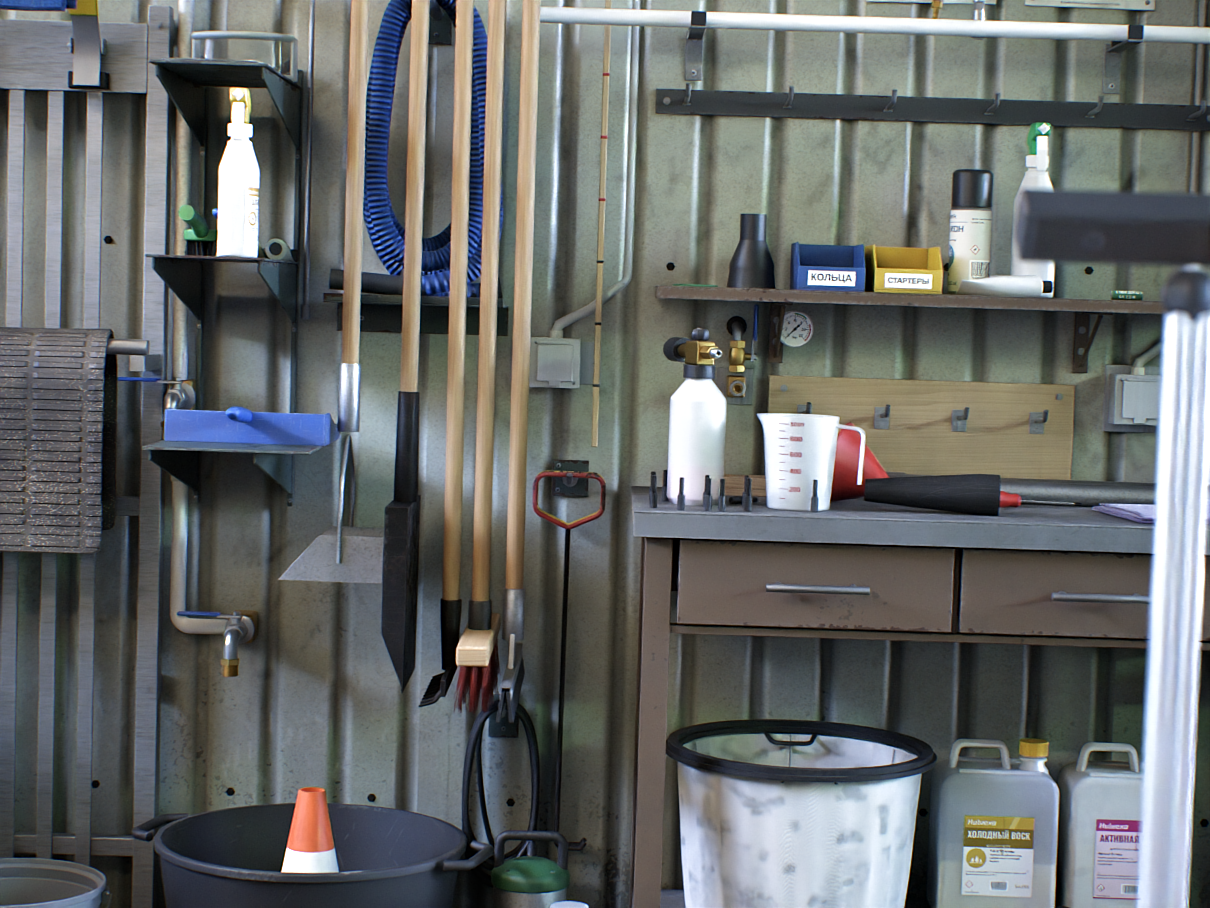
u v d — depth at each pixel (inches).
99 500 143.43
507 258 151.90
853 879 139.30
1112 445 153.13
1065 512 143.33
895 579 136.33
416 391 142.82
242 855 151.06
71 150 151.94
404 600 139.35
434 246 148.82
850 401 151.74
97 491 143.39
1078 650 153.57
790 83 151.13
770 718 153.91
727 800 139.53
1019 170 151.45
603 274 151.96
